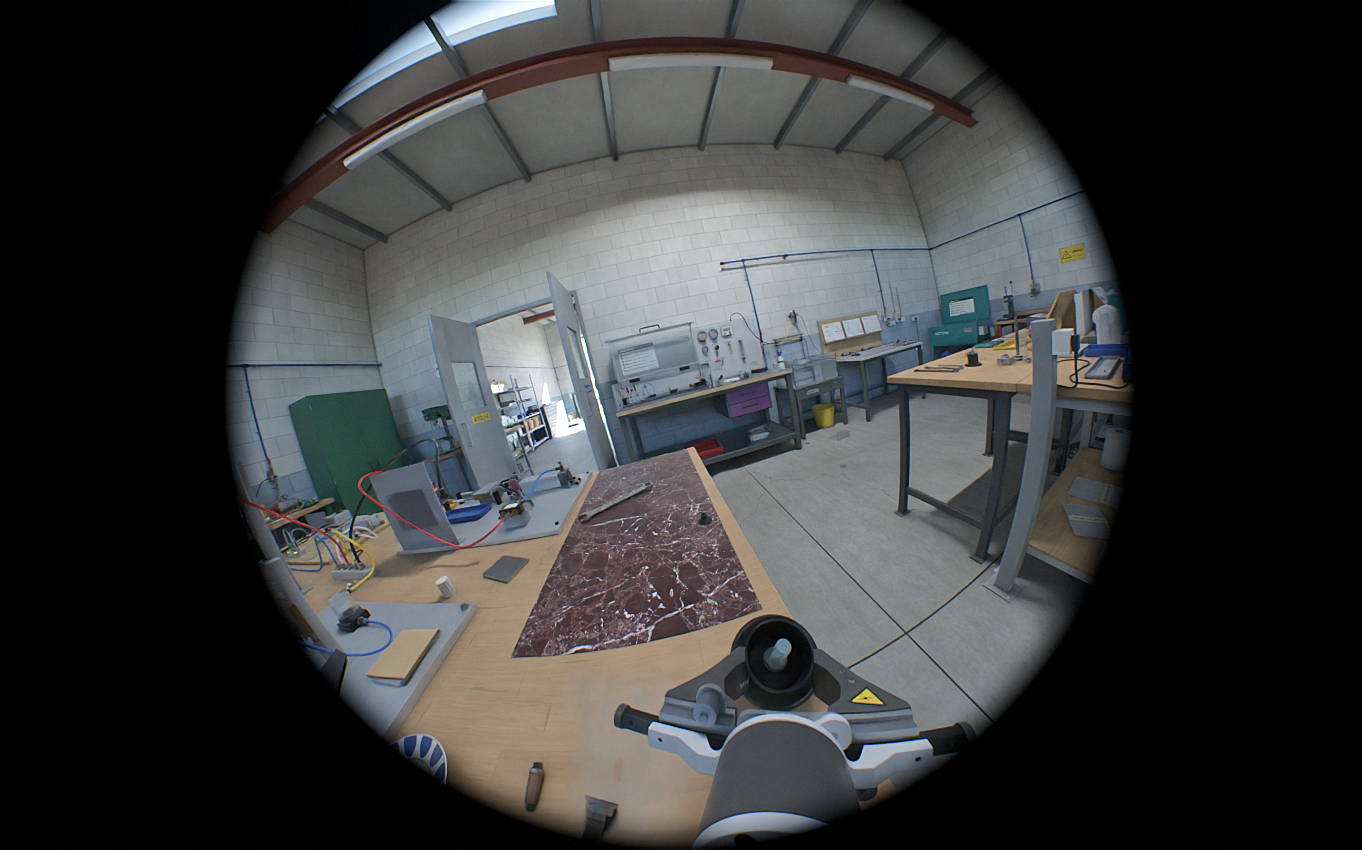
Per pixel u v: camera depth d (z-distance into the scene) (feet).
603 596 1.003
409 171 5.240
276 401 3.723
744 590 0.895
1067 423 2.441
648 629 0.801
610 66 4.127
